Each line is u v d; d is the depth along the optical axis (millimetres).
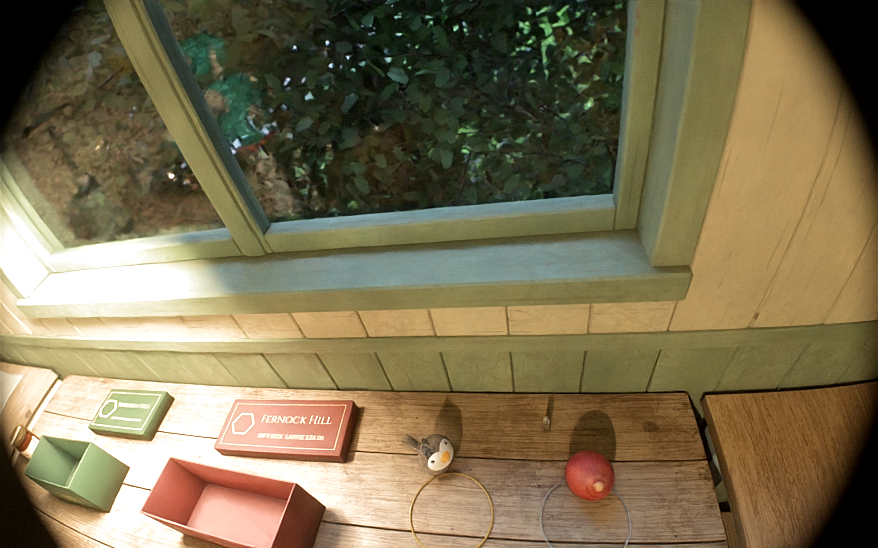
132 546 622
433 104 1400
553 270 517
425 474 651
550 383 701
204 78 1266
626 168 483
